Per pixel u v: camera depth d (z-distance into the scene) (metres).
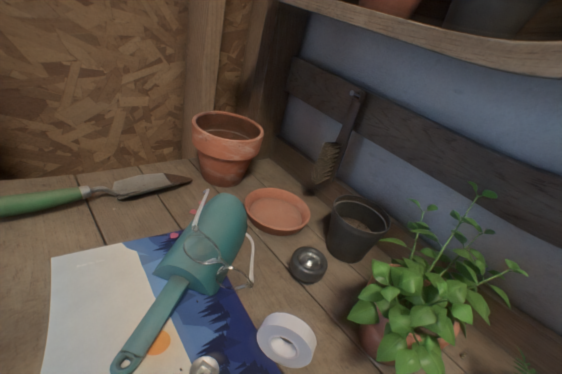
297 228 0.562
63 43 0.554
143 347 0.331
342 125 0.585
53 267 0.403
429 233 0.365
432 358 0.274
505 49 0.255
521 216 0.419
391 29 0.318
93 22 0.560
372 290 0.317
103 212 0.504
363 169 0.631
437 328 0.300
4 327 0.347
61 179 0.545
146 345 0.334
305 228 0.607
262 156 0.799
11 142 0.592
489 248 0.483
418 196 0.554
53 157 0.638
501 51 0.257
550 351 0.445
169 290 0.385
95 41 0.574
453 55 0.281
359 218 0.595
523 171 0.407
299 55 0.693
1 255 0.409
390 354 0.311
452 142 0.464
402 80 0.528
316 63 0.662
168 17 0.624
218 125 0.678
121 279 0.410
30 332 0.344
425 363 0.273
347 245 0.523
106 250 0.443
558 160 0.405
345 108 0.598
